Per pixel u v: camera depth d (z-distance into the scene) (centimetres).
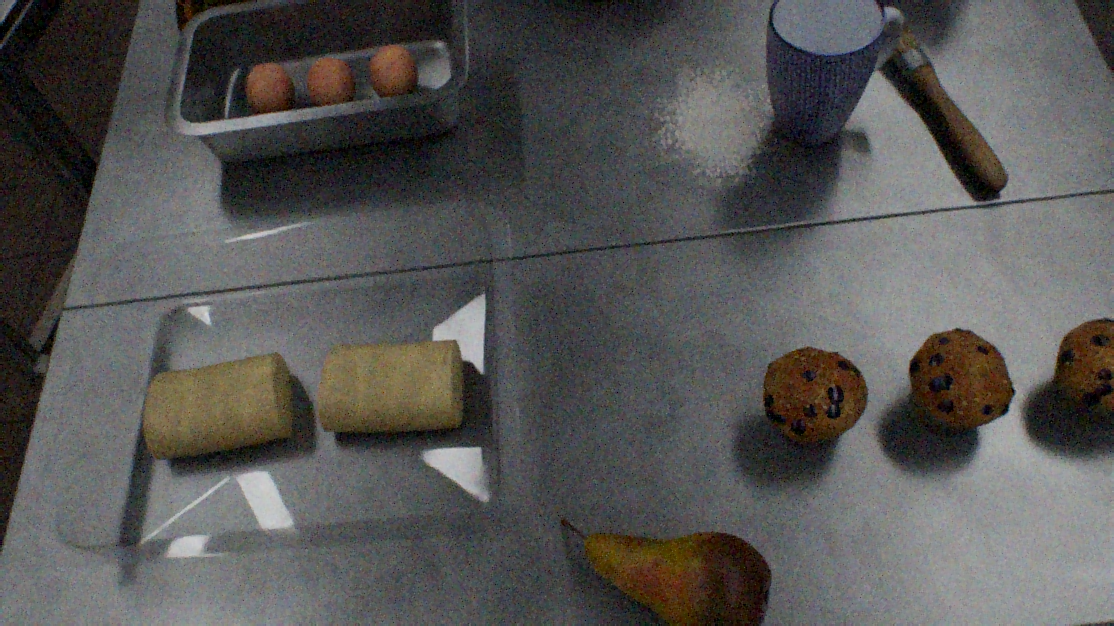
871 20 74.2
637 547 60.3
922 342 70.3
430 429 70.1
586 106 86.7
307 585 66.4
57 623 67.2
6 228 211.5
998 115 80.4
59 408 76.6
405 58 87.0
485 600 64.3
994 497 63.7
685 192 80.2
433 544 66.8
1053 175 76.5
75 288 82.9
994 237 74.2
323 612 65.3
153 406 70.6
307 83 87.9
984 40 84.9
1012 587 60.6
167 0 102.2
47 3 107.6
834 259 75.0
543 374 72.8
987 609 60.1
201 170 88.5
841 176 79.1
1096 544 61.3
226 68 93.3
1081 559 61.0
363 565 66.7
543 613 63.4
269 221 84.2
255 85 87.2
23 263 205.5
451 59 91.7
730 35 89.1
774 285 74.4
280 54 93.4
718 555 57.2
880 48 78.7
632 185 81.3
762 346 71.7
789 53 71.5
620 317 74.6
